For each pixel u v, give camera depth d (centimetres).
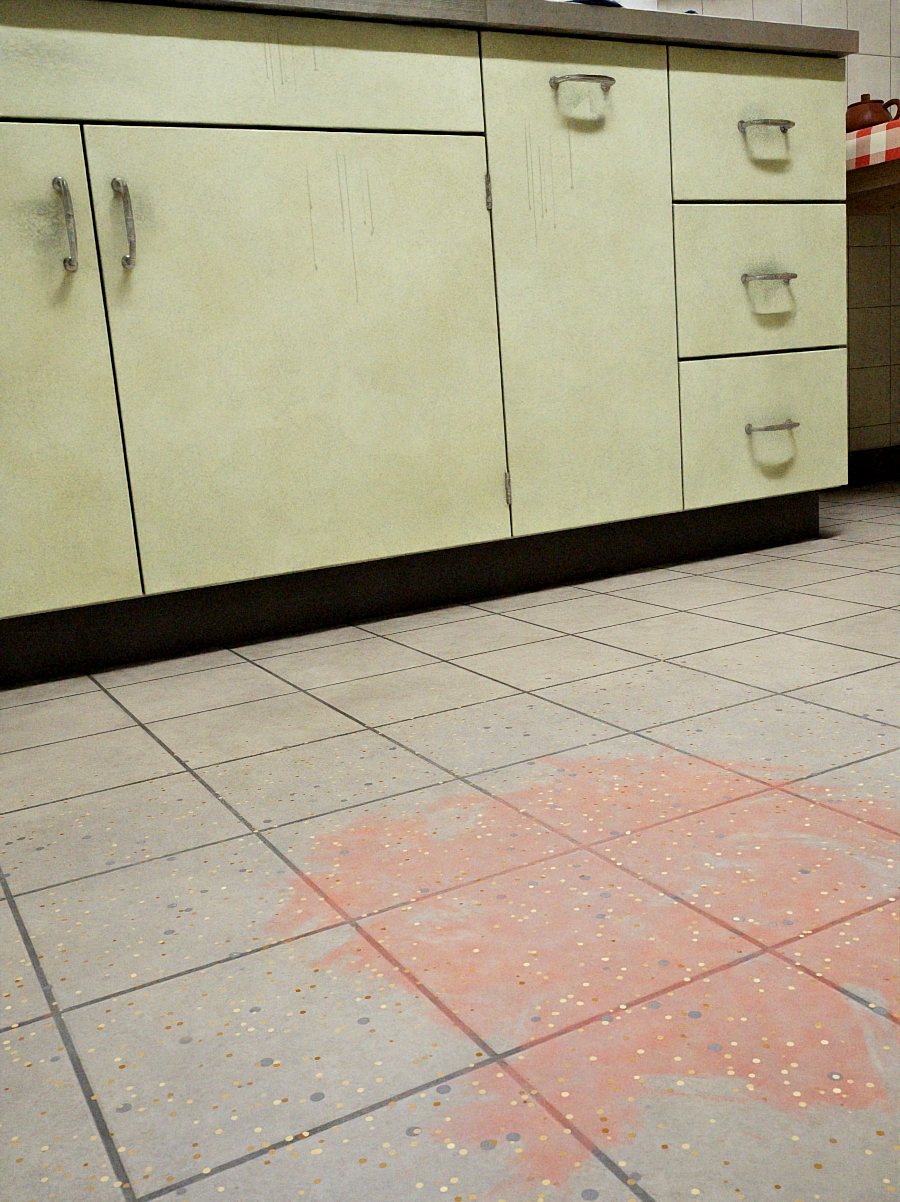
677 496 197.7
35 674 157.9
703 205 191.6
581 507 188.4
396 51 162.1
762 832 89.7
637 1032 64.5
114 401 150.4
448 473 175.6
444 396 173.4
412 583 184.0
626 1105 58.2
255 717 131.7
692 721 118.1
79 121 144.4
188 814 103.1
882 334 295.9
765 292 200.7
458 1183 53.6
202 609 167.9
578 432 186.0
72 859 95.0
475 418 176.5
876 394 297.9
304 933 79.1
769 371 203.7
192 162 150.8
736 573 194.2
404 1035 65.9
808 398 209.1
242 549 161.6
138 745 124.6
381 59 161.2
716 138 190.9
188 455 156.0
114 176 146.4
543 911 79.6
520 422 180.5
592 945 74.4
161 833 99.1
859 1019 64.0
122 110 145.7
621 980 70.0
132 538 154.0
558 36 174.2
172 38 147.4
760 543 218.7
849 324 289.8
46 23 140.1
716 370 197.9
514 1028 65.8
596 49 177.5
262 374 159.4
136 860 93.8
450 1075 61.9
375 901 83.1
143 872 91.3
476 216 171.7
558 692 132.2
